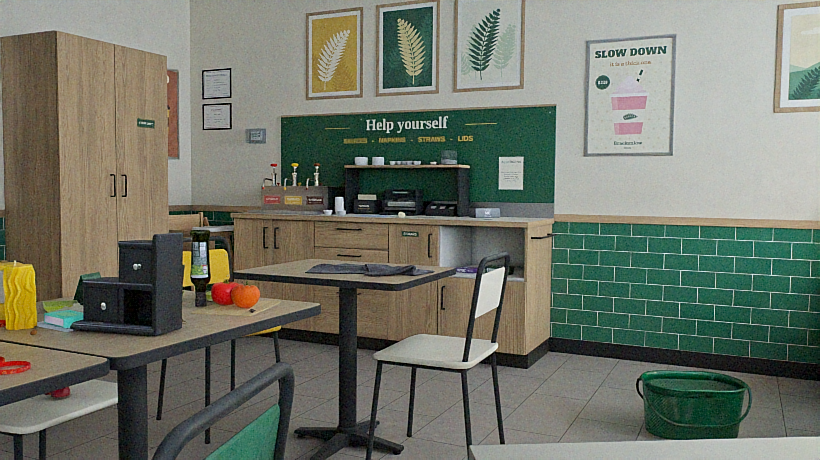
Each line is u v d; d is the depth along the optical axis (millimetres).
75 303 1958
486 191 4857
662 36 4329
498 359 4343
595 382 3990
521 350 4193
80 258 4414
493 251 4851
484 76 4838
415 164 4906
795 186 4067
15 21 4533
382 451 2918
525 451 647
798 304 4084
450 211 4806
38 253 4379
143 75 4821
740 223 4185
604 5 4475
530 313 4270
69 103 4304
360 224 4624
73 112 4331
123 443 1894
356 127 5273
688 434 3138
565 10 4582
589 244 4584
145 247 1620
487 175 4848
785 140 4077
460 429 3192
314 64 5423
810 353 4070
